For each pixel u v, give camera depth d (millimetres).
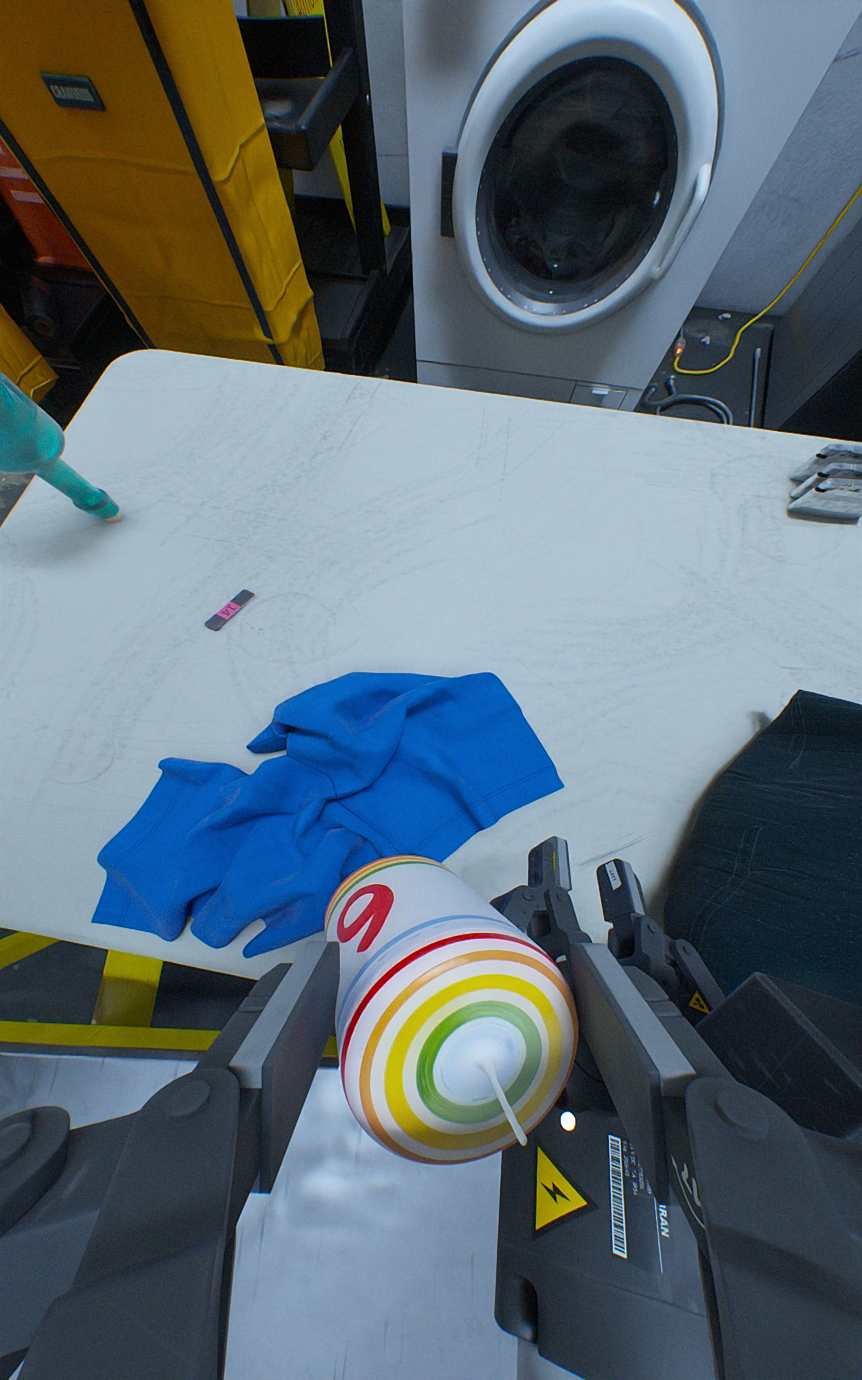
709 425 433
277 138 774
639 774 339
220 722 351
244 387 448
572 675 361
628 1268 94
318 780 325
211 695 357
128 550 395
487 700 342
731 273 1379
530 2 627
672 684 359
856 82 988
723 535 398
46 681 361
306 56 829
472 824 324
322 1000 83
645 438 429
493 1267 350
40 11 551
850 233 1164
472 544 396
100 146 677
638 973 85
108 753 344
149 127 642
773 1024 91
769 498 409
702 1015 175
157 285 887
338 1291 346
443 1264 351
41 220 1225
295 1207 361
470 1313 343
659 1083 58
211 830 290
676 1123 54
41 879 319
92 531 401
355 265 1334
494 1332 340
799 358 1227
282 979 85
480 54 681
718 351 1431
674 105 676
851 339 1034
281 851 306
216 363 457
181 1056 395
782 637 370
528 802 331
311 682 360
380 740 305
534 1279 99
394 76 1098
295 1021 69
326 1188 364
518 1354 99
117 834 318
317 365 1157
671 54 629
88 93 616
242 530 401
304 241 1364
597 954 87
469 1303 344
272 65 839
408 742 333
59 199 757
